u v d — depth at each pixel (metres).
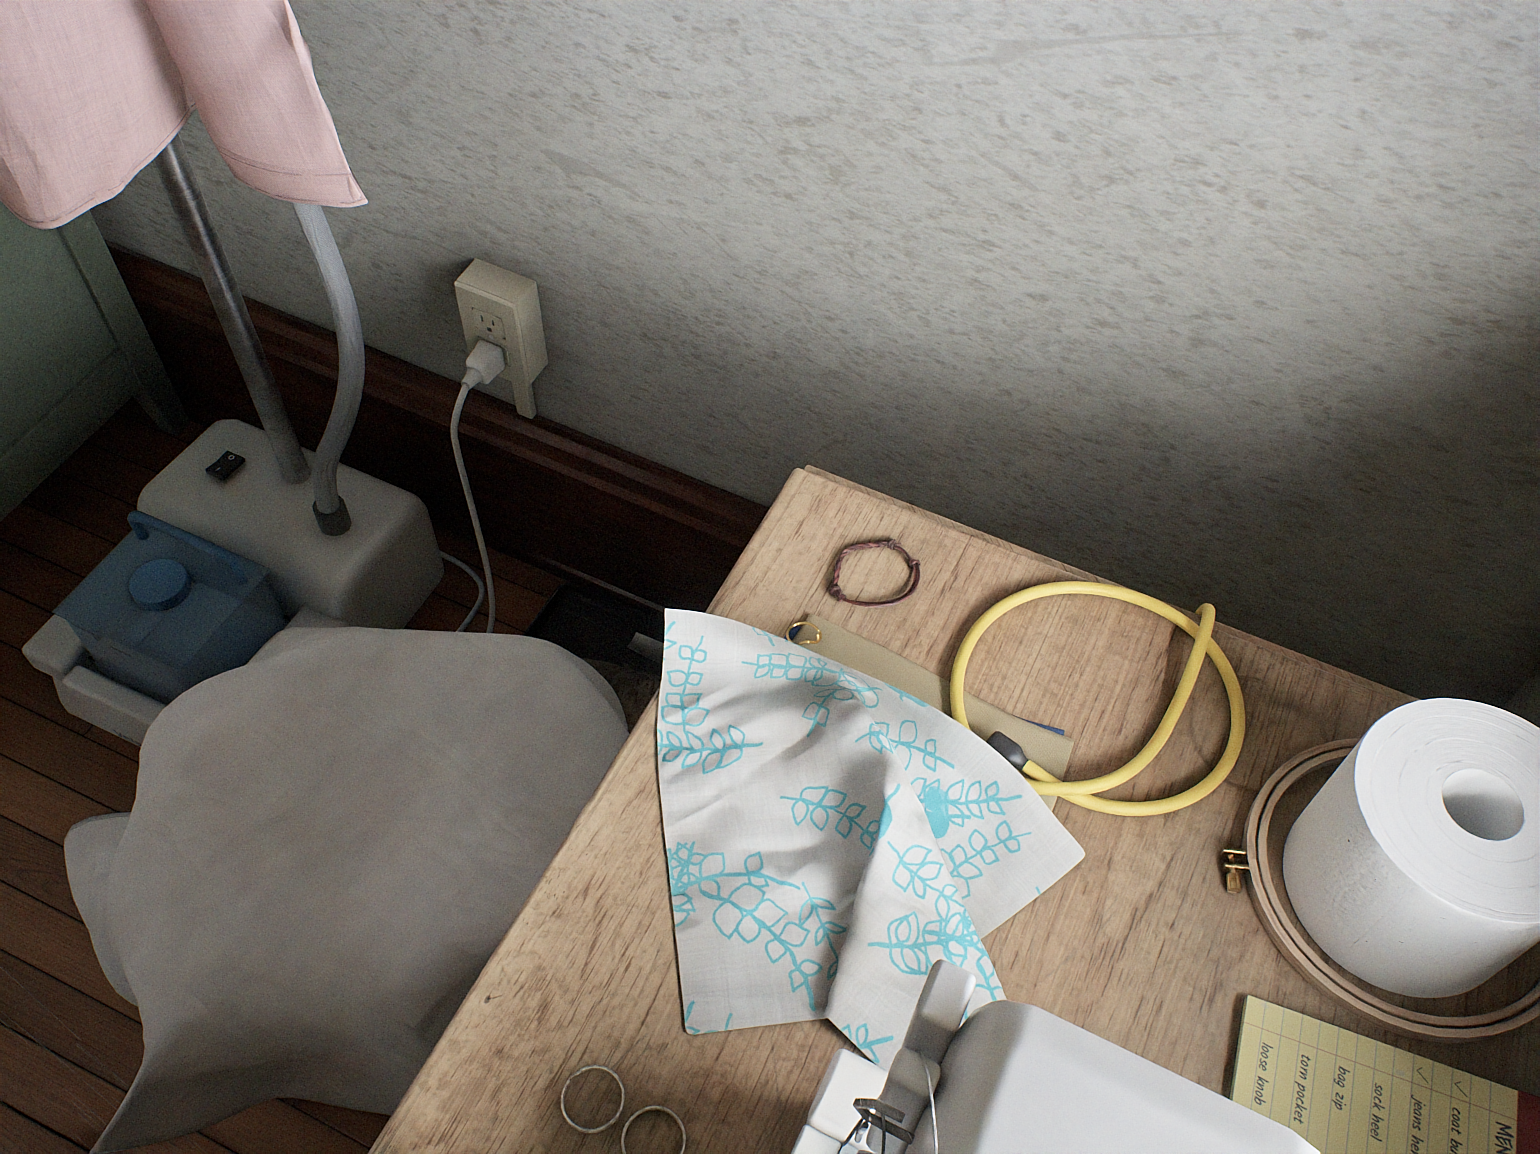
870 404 1.286
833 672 0.791
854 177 1.096
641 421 1.468
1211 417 1.118
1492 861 0.635
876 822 0.735
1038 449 1.232
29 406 1.621
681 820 0.740
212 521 1.526
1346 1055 0.677
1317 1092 0.666
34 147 0.923
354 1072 1.095
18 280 1.540
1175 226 1.002
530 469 1.603
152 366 1.767
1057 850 0.733
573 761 1.069
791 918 0.711
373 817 1.049
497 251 1.364
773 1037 0.678
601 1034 0.676
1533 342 0.950
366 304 1.536
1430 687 1.242
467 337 1.424
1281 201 0.952
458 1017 0.679
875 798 0.738
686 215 1.210
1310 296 0.997
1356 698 0.800
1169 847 0.743
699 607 1.668
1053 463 1.237
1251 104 0.910
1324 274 0.979
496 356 1.404
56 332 1.616
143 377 1.759
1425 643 1.204
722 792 0.750
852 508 0.868
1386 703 0.799
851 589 0.832
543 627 1.700
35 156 0.928
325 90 1.303
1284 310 1.015
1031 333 1.135
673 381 1.392
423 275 1.449
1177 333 1.071
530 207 1.294
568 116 1.187
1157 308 1.062
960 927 0.697
